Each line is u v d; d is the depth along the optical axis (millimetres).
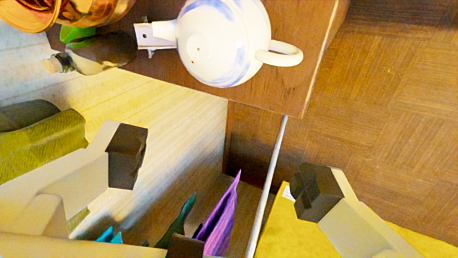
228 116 1217
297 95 244
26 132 262
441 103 856
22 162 265
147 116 660
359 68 913
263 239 613
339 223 89
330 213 91
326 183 90
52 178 63
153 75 322
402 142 966
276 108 261
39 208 56
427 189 1007
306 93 239
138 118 630
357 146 1051
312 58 222
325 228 94
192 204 737
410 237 648
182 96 790
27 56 375
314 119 1080
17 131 258
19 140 259
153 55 306
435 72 825
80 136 319
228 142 1338
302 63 228
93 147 74
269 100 260
